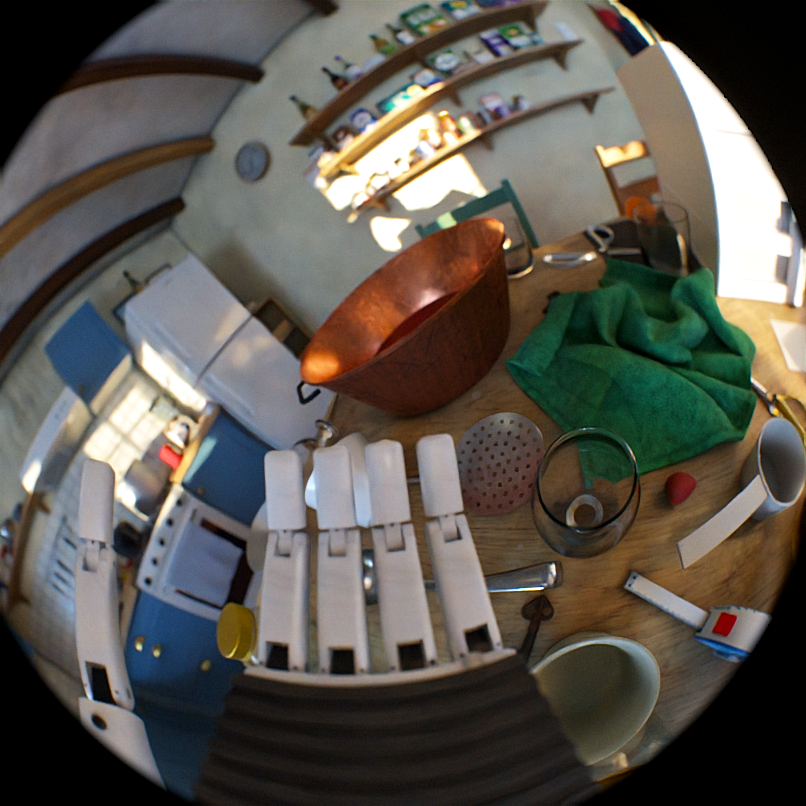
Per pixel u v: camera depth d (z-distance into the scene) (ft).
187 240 5.437
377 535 0.267
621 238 0.895
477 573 0.217
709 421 0.267
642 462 0.432
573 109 1.814
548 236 4.015
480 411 0.971
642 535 0.341
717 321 0.285
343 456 0.294
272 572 0.221
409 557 0.240
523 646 0.352
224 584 2.905
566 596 0.390
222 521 3.507
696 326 0.328
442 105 2.640
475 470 0.816
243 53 1.293
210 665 2.034
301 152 3.679
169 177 3.276
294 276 6.094
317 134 3.121
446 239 1.404
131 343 3.496
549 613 0.388
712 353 0.310
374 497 0.278
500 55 1.376
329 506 0.271
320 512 0.270
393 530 0.271
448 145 2.799
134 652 1.130
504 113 2.200
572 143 2.385
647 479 0.406
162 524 2.647
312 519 1.192
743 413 0.177
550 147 2.648
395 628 0.179
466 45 1.465
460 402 1.074
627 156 0.906
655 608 0.200
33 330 1.488
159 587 2.131
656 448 0.415
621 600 0.283
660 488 0.363
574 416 0.607
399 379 0.892
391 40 1.603
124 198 2.404
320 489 0.278
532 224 3.958
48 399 1.952
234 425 4.356
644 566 0.291
